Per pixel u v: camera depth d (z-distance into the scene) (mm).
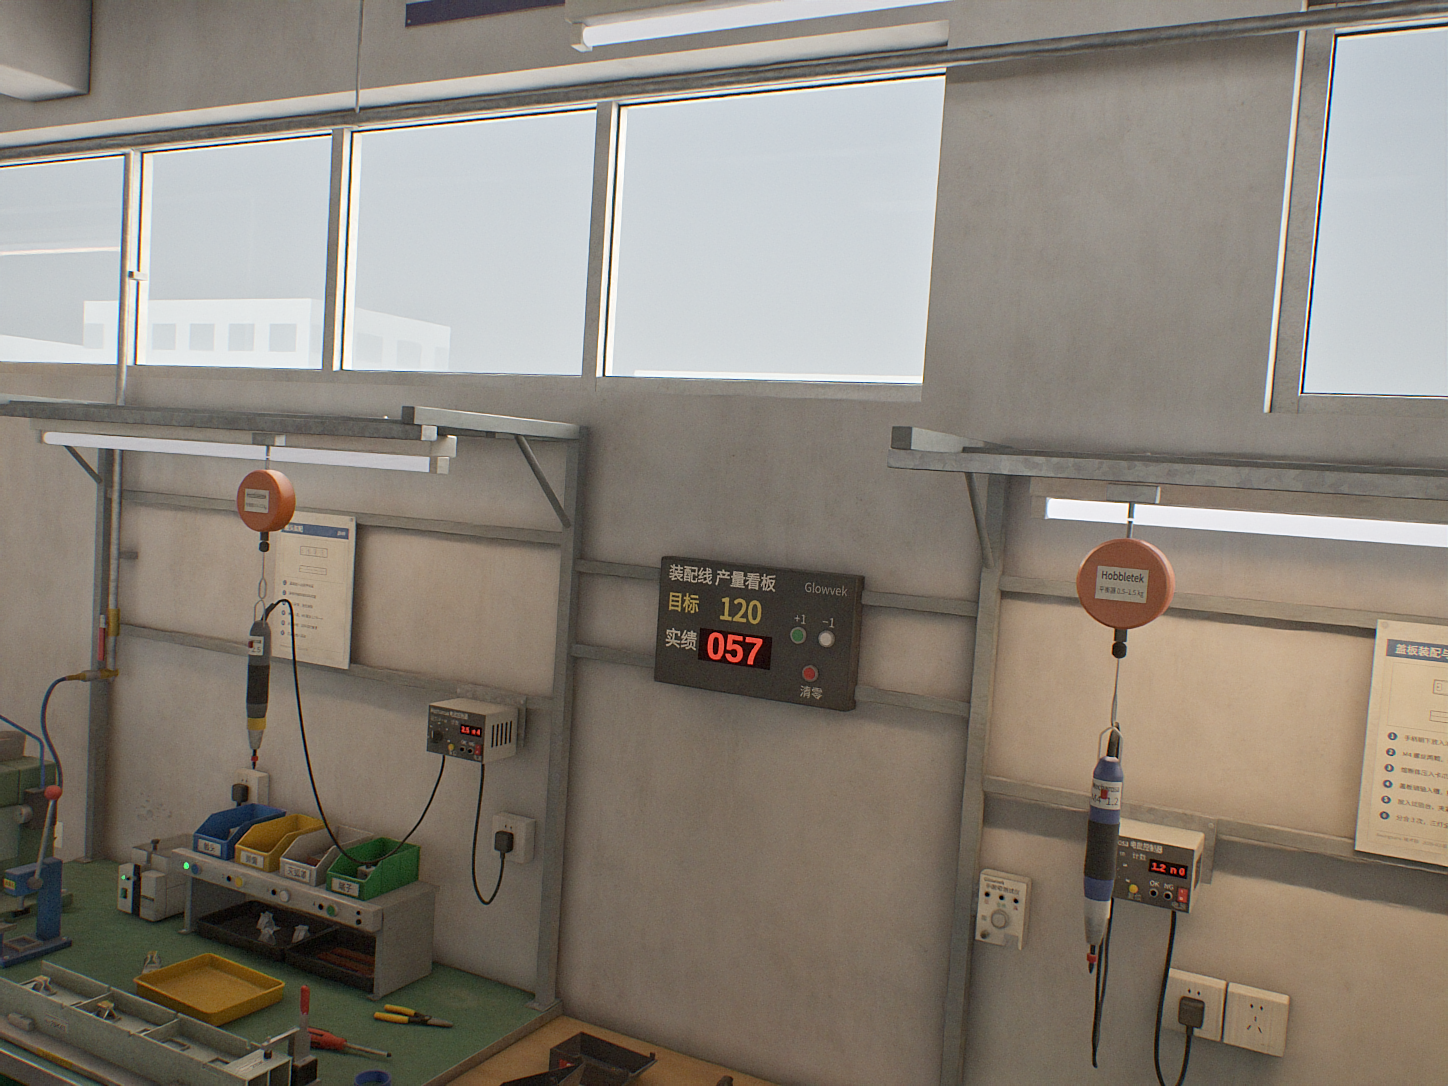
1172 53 1922
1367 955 1825
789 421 2249
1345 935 1839
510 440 2550
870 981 2201
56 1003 2196
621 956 2452
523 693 2550
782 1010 2285
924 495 2131
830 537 2216
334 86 2757
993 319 2066
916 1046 2163
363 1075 2138
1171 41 1825
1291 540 1860
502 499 2563
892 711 2168
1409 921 1798
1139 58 1946
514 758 2566
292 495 2190
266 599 2900
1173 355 1933
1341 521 1569
